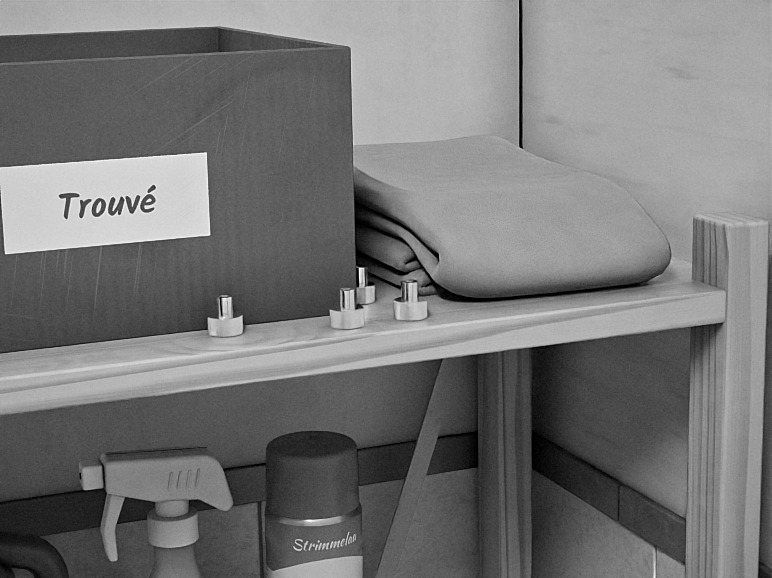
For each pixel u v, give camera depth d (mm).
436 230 936
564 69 1218
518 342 912
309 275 907
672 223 1102
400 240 995
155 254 870
